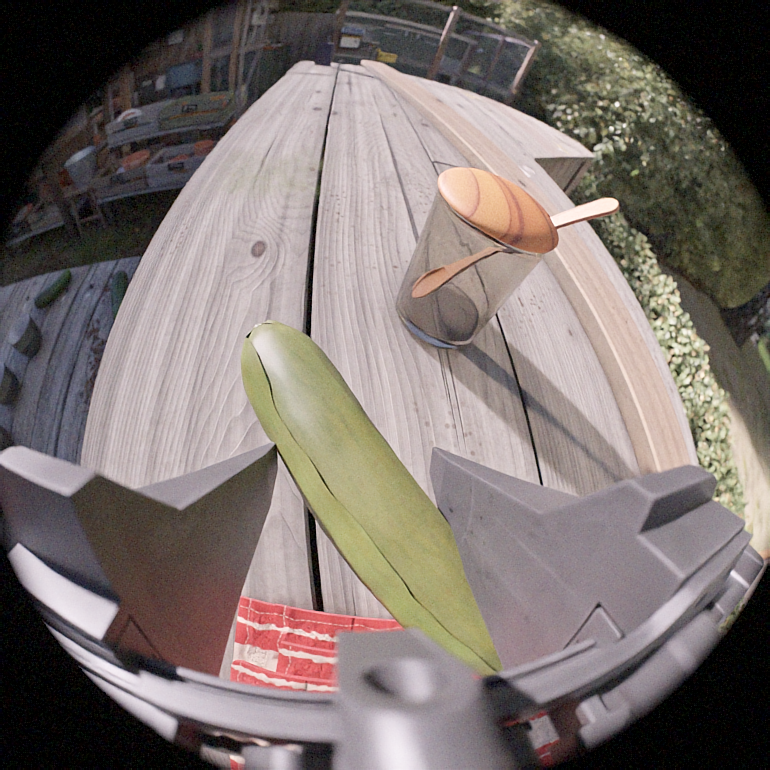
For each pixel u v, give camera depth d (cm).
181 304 19.1
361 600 14.4
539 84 277.1
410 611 7.2
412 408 20.2
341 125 39.1
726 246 332.0
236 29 131.6
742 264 334.2
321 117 39.6
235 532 6.4
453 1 238.3
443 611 7.1
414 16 279.1
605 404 25.4
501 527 6.4
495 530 6.6
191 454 15.4
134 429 14.8
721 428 128.9
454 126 45.1
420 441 19.3
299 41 297.1
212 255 21.6
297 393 9.5
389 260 25.7
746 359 393.6
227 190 25.7
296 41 295.7
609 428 24.2
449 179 13.8
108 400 14.8
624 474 22.5
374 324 22.3
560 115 231.5
